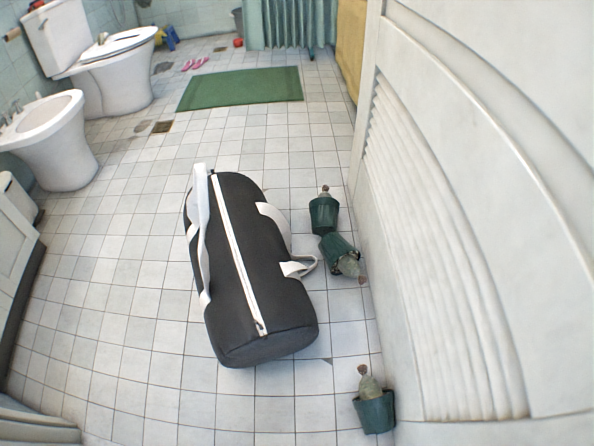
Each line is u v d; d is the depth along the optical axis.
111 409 0.551
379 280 0.700
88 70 1.206
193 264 0.678
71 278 0.823
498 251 0.251
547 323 0.166
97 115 1.524
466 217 0.340
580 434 0.089
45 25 0.937
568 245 0.153
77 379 0.594
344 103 1.440
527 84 0.189
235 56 1.949
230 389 0.621
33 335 0.663
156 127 1.388
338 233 0.851
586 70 0.118
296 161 1.157
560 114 0.156
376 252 0.724
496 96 0.246
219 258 0.615
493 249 0.260
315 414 0.573
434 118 0.378
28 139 0.785
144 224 0.978
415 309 0.490
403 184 0.559
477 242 0.314
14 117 0.932
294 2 1.443
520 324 0.203
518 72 0.197
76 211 1.031
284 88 1.554
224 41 2.222
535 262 0.192
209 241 0.652
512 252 0.227
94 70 1.205
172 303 0.782
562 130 0.157
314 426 0.552
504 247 0.241
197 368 0.656
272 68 1.743
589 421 0.087
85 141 1.080
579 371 0.116
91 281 0.820
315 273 0.839
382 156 0.669
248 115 1.394
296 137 1.260
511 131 0.231
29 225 0.776
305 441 0.526
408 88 0.452
